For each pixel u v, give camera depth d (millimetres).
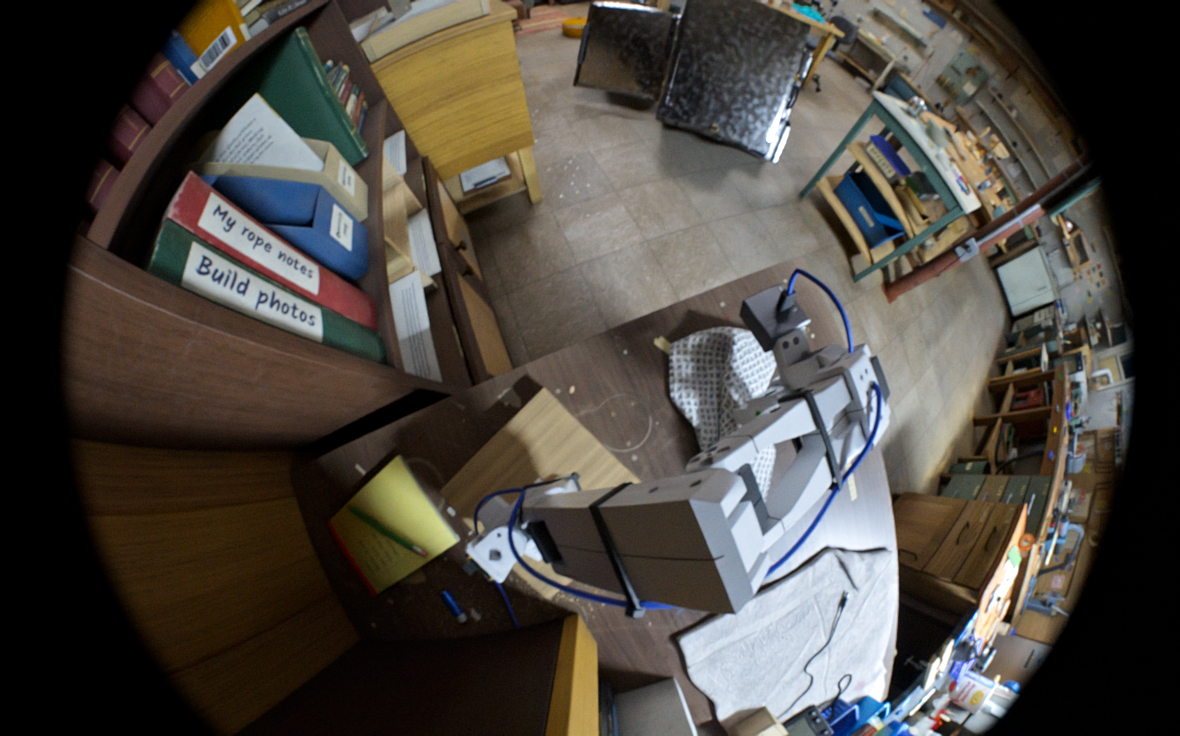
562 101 1407
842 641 248
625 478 303
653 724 181
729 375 307
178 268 53
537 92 1435
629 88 1254
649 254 1185
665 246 1193
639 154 1304
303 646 150
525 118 783
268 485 255
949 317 1174
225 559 119
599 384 340
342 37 229
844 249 1225
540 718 123
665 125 1362
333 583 273
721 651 264
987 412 1032
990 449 718
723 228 1219
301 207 244
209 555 97
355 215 344
